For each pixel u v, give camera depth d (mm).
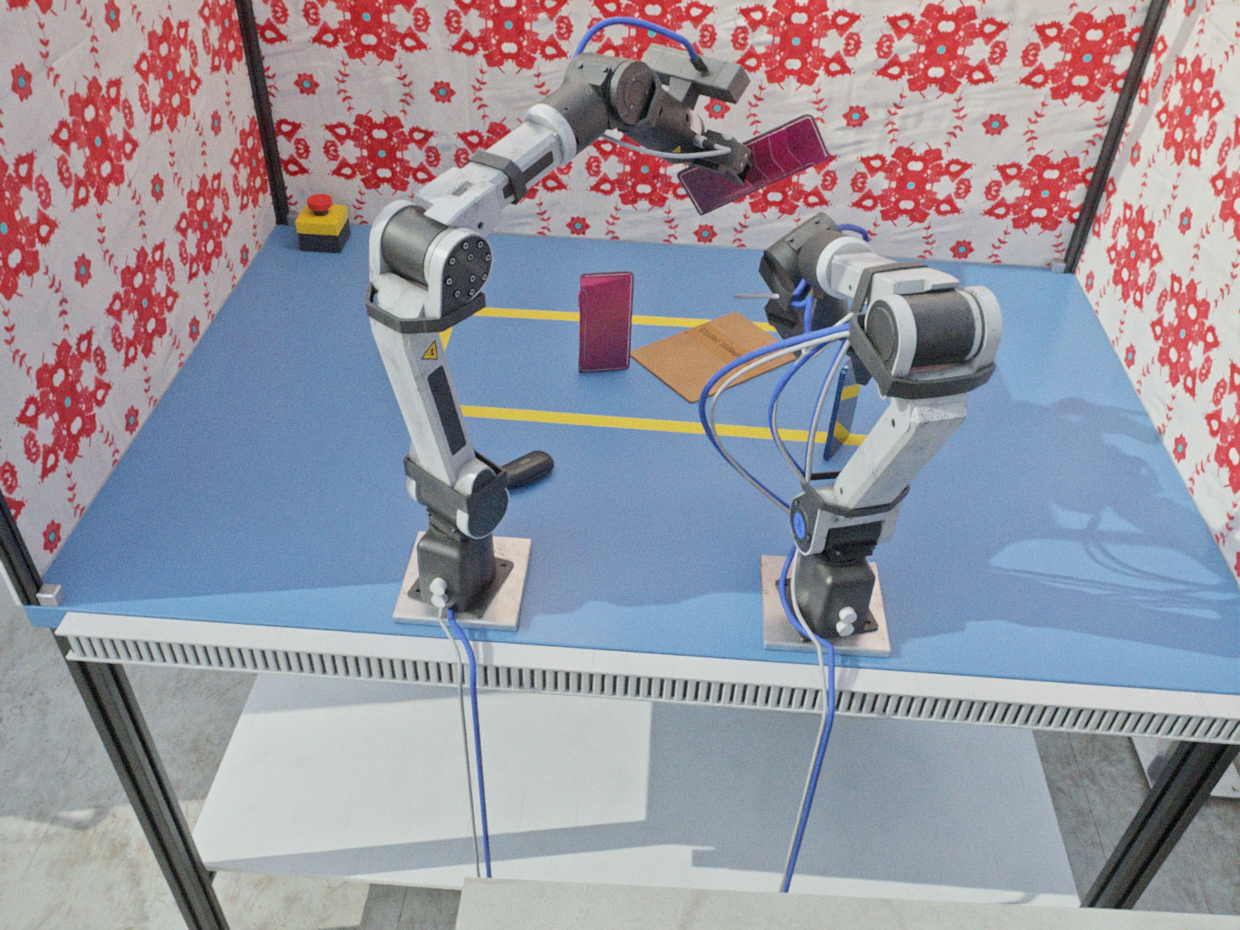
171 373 1474
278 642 1132
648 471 1366
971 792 1731
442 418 1002
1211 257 1357
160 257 1419
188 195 1490
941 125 1673
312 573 1207
